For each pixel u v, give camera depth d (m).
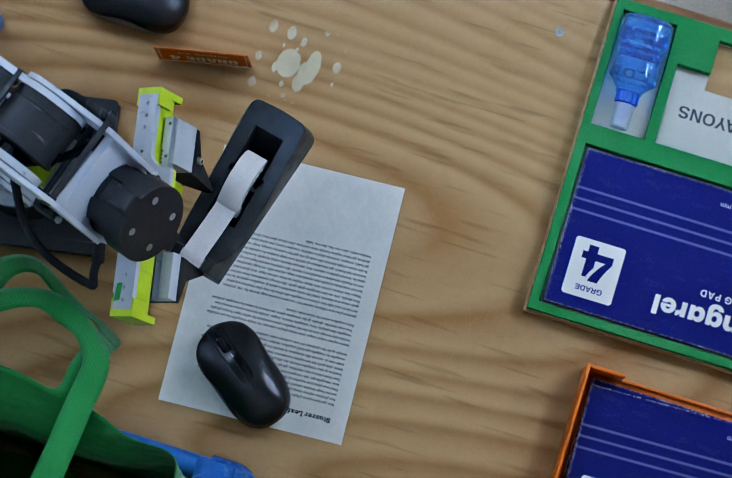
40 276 1.738
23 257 1.739
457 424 1.888
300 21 1.942
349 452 1.885
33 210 1.859
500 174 1.921
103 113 1.525
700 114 1.919
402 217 1.916
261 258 1.909
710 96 1.922
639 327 1.884
